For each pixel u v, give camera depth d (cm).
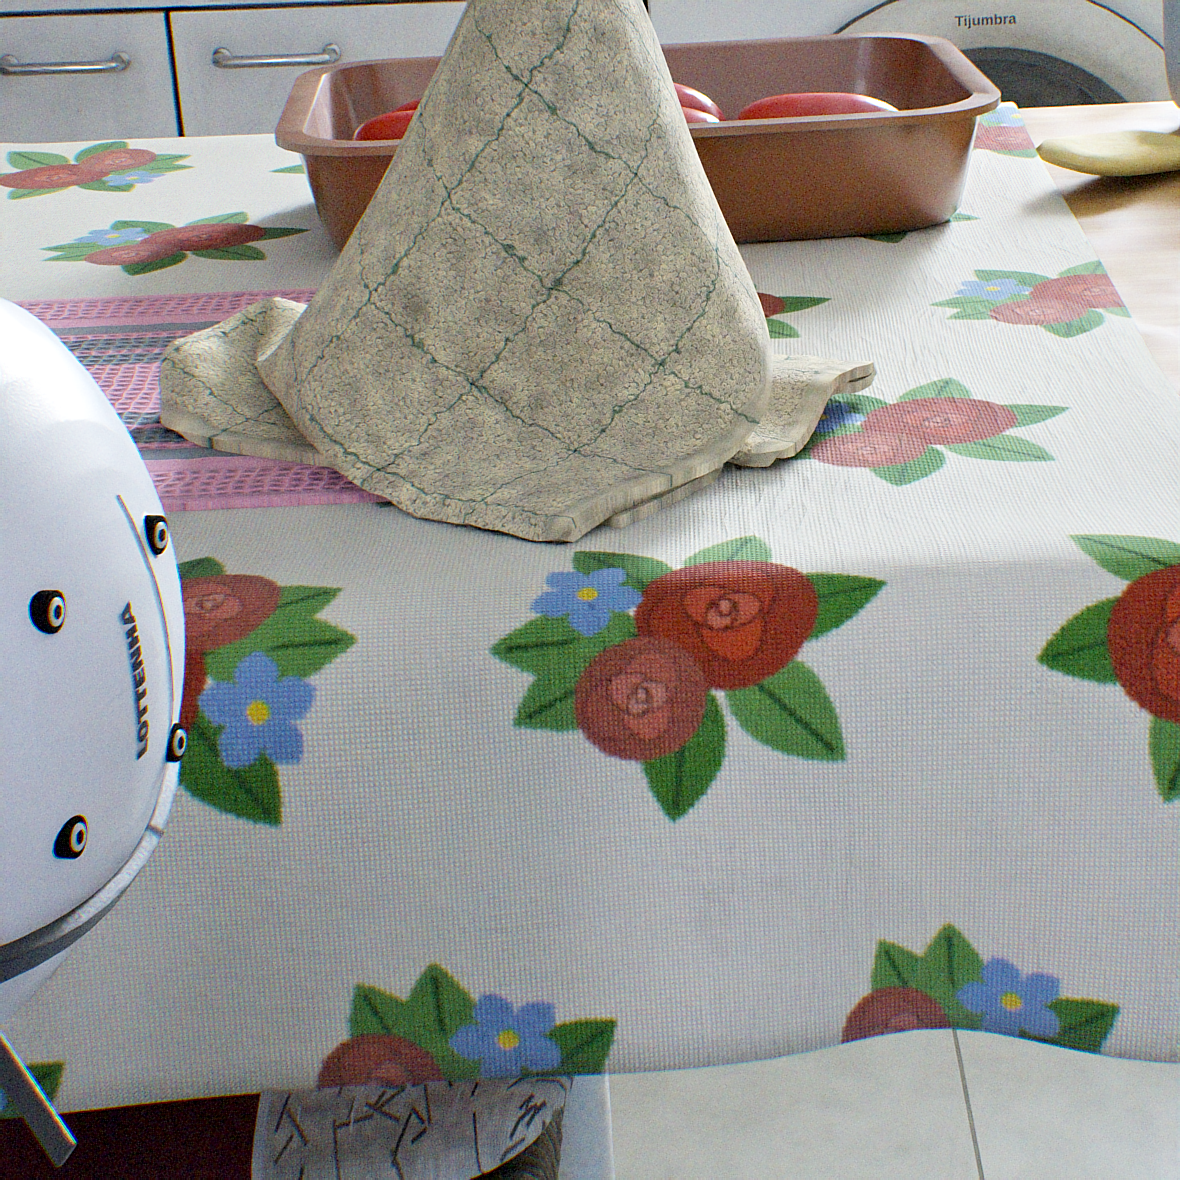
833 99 120.1
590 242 81.5
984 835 76.0
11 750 29.1
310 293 108.1
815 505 81.5
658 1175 176.6
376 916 75.8
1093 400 90.8
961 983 78.2
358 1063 77.6
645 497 81.3
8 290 111.6
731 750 75.3
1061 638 74.3
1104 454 85.2
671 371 83.2
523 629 74.2
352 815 74.6
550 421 83.7
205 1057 77.2
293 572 76.7
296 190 128.4
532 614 74.4
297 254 115.9
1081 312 101.7
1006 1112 182.0
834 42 130.4
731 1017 77.7
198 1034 76.9
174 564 33.2
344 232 112.7
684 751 75.4
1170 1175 174.5
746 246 114.0
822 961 77.5
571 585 75.1
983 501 81.2
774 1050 78.1
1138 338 97.9
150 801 32.4
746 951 77.2
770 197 113.0
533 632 74.2
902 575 74.9
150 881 75.1
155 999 76.4
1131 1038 77.7
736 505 81.9
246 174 132.4
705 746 75.3
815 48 130.3
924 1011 78.8
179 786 74.3
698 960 77.2
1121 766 75.5
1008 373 94.3
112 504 31.2
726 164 112.0
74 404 31.6
